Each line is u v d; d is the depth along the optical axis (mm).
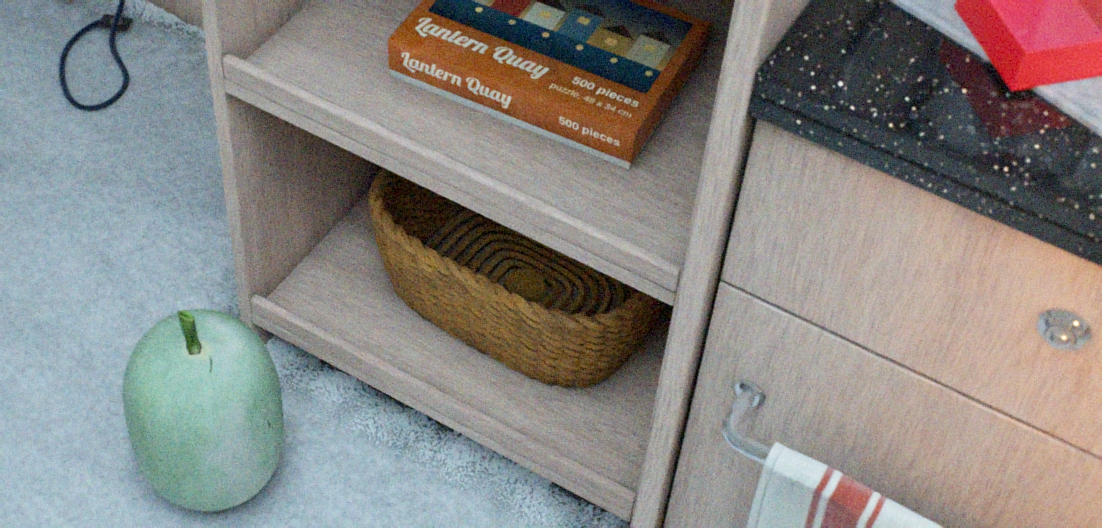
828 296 1082
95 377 1882
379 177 1803
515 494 1806
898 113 947
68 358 1898
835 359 1120
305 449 1833
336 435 1849
